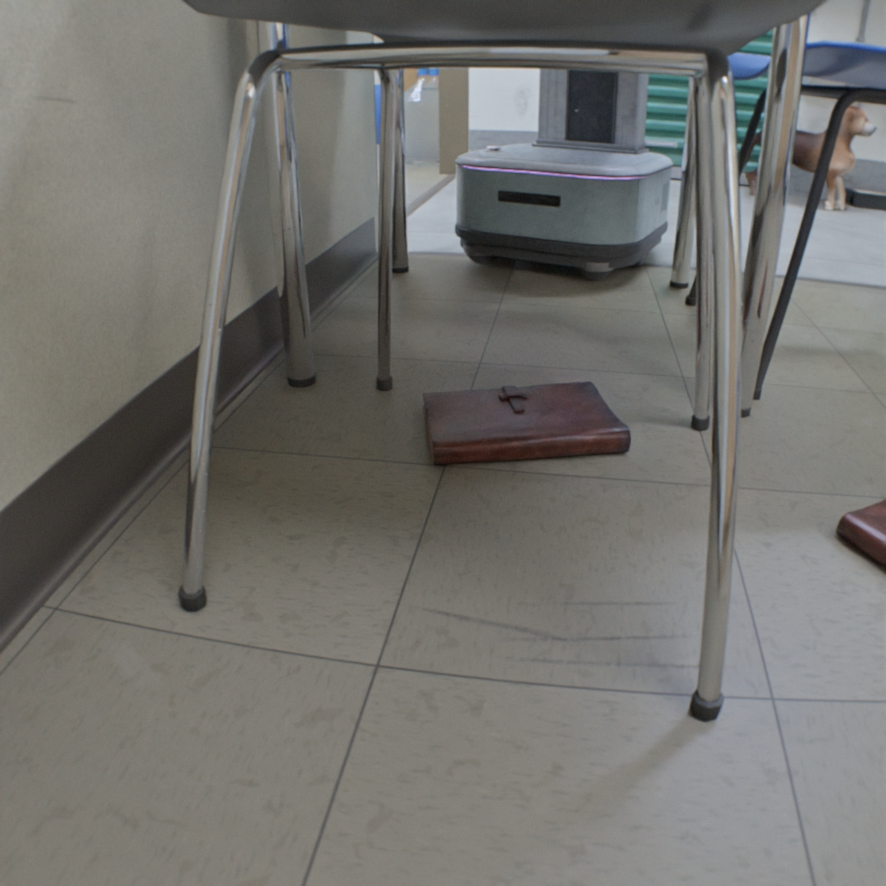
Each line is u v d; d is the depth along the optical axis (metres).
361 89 1.392
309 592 0.596
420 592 0.598
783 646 0.530
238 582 0.605
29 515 0.558
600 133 1.573
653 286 1.428
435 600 0.589
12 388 0.531
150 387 0.745
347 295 1.358
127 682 0.494
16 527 0.541
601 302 1.321
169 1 0.675
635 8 0.379
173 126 0.729
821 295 1.421
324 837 0.391
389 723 0.473
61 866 0.357
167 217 0.746
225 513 0.700
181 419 0.820
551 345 1.115
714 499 0.434
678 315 1.261
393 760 0.445
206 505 0.548
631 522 0.688
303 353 0.950
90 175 0.600
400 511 0.706
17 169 0.504
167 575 0.610
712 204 0.399
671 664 0.519
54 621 0.547
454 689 0.502
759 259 0.790
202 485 0.538
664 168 1.477
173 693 0.488
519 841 0.390
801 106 2.592
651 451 0.814
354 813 0.407
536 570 0.624
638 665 0.520
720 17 0.404
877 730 0.447
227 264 0.491
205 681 0.501
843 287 1.491
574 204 1.341
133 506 0.707
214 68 0.797
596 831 0.395
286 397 0.944
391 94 0.696
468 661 0.527
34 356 0.555
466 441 0.775
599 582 0.608
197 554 0.554
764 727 0.459
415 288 1.396
